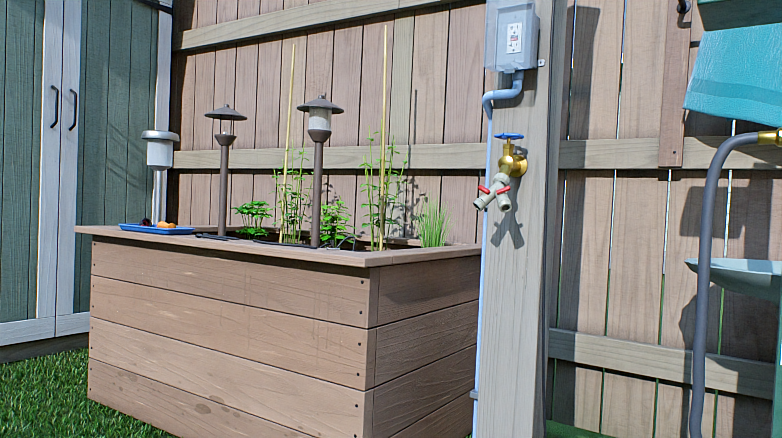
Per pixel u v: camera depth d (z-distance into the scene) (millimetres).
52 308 2371
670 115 1548
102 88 2509
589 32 1727
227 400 1493
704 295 1041
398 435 1373
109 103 2539
